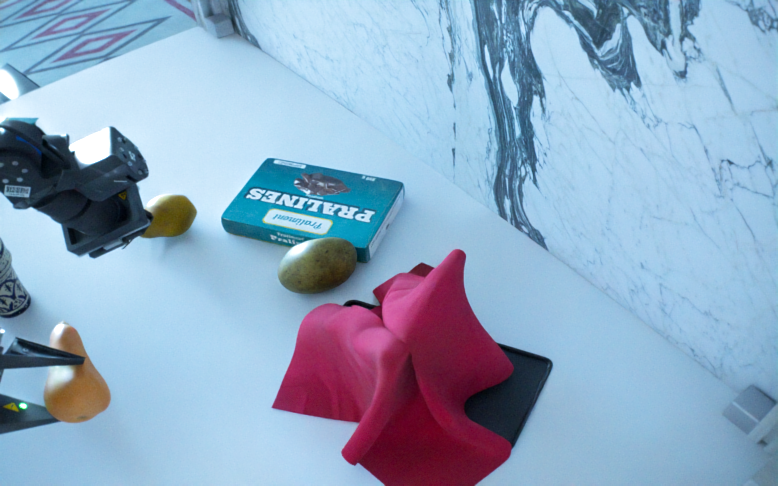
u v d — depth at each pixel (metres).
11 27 3.325
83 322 0.906
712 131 0.612
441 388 0.731
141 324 0.900
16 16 3.407
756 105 0.556
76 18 3.313
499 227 0.980
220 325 0.892
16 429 0.687
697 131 0.626
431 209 1.011
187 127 1.177
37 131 0.727
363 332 0.738
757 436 0.719
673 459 0.727
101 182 0.747
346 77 1.122
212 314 0.905
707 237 0.690
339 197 0.988
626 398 0.785
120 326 0.899
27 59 3.078
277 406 0.807
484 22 0.782
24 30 3.285
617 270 0.844
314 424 0.790
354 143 1.120
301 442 0.775
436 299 0.727
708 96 0.593
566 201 0.851
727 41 0.543
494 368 0.771
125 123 1.198
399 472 0.742
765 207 0.607
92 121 1.210
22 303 0.913
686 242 0.720
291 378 0.824
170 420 0.801
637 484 0.711
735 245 0.664
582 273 0.908
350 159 1.094
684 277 0.752
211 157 1.119
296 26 1.158
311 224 0.956
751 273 0.665
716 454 0.725
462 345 0.729
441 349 0.712
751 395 0.734
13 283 0.885
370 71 1.051
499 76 0.818
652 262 0.783
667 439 0.745
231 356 0.859
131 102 1.240
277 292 0.924
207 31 1.391
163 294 0.932
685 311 0.780
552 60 0.731
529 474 0.731
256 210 0.981
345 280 0.900
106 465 0.763
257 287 0.932
